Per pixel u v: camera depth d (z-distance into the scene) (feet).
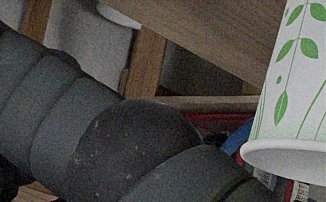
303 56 1.284
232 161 0.461
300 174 1.452
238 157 8.379
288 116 1.261
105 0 1.989
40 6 8.388
